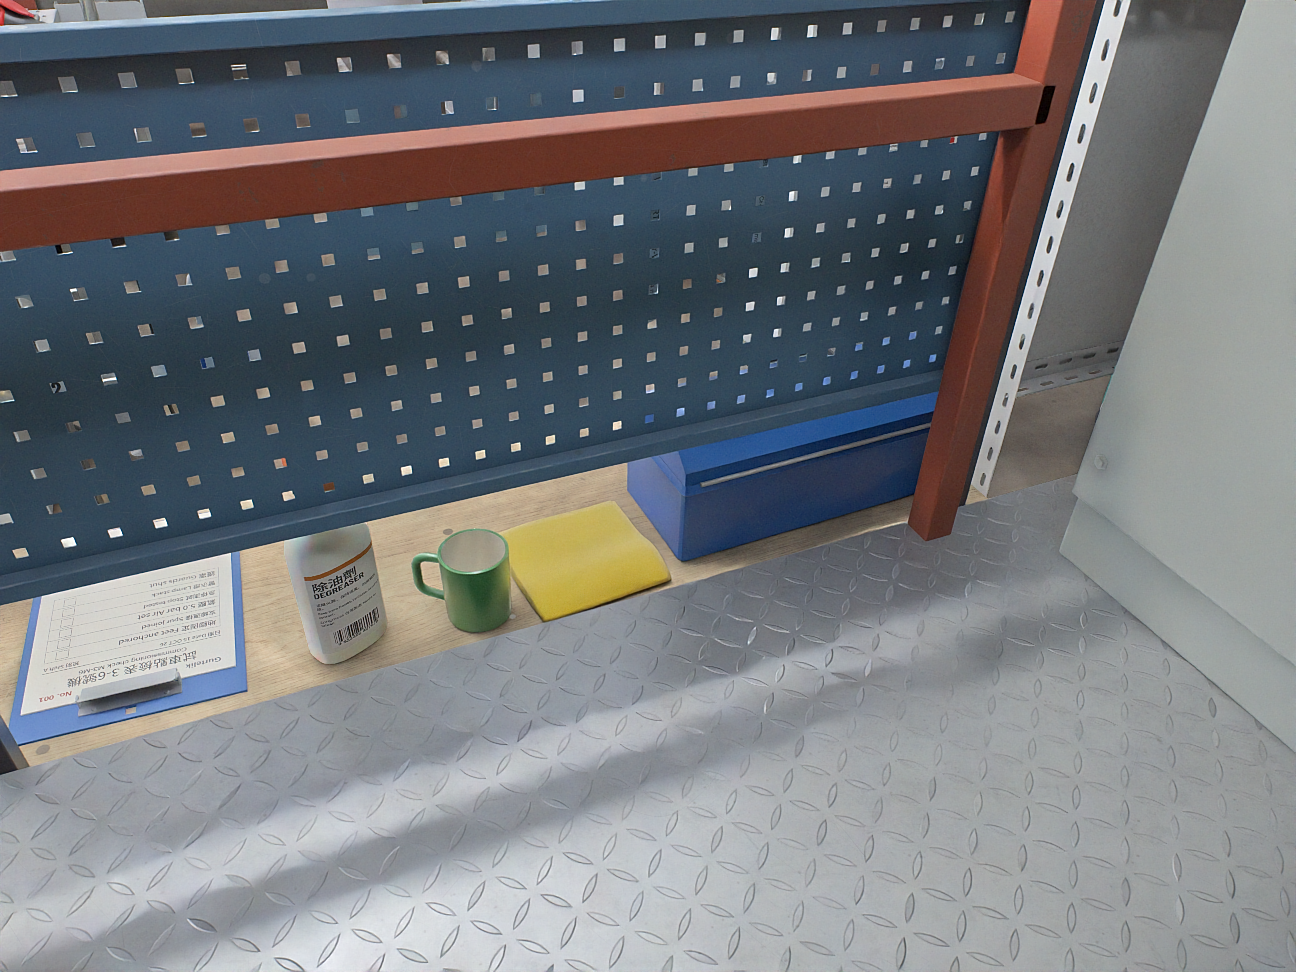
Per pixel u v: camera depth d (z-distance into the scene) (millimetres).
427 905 800
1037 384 1513
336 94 749
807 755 932
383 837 849
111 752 914
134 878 812
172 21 668
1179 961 778
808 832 864
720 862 838
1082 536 1142
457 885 815
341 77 744
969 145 1024
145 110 704
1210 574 966
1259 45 807
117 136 706
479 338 918
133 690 1036
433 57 763
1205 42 1291
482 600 1089
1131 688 1012
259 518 931
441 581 1191
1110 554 1108
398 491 971
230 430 869
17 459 807
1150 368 978
